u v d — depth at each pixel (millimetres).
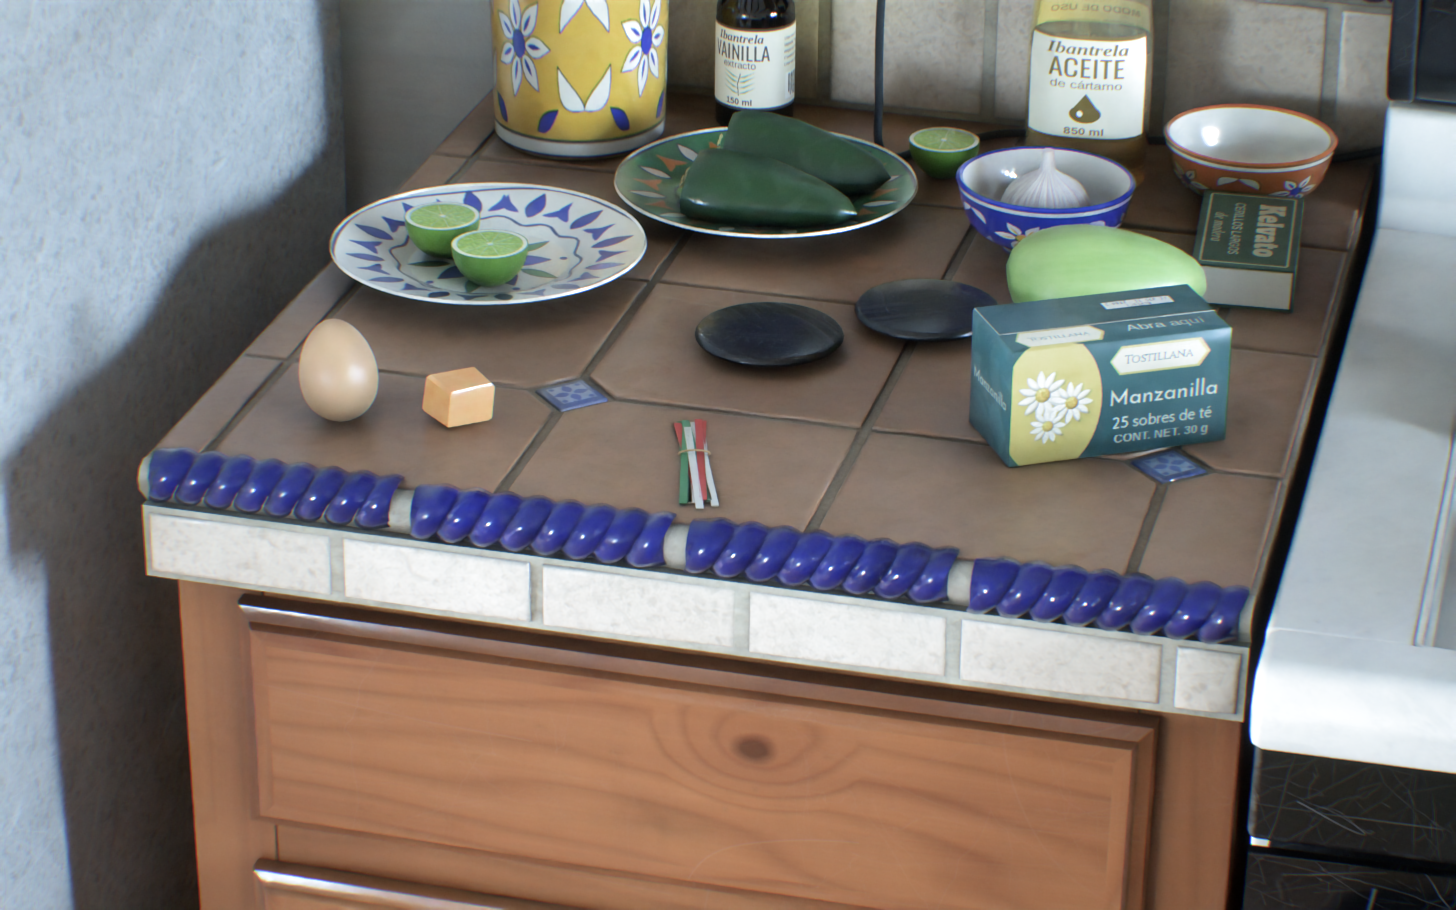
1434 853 1833
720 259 2251
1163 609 1862
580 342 2134
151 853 2343
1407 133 2314
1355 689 1796
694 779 2007
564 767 2025
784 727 1979
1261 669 1809
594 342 2135
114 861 2283
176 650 2348
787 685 1976
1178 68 2424
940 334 2125
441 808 2056
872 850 1998
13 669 2098
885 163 2355
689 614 1939
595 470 1983
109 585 2225
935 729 1957
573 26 2350
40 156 2051
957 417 2049
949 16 2448
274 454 1994
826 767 1983
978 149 2374
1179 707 1889
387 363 2104
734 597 1929
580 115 2377
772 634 1930
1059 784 1952
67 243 2103
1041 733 1944
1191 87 2427
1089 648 1888
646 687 1990
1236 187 2297
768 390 2077
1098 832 1958
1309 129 2360
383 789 2061
